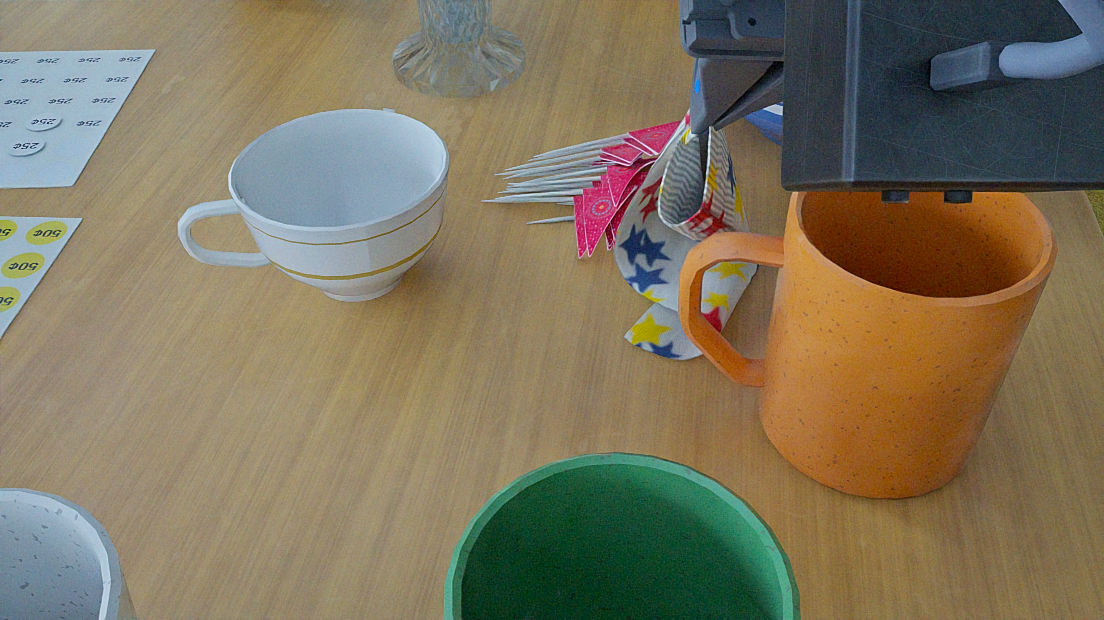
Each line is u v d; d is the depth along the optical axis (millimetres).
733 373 368
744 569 264
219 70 602
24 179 516
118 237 478
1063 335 415
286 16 656
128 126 555
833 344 315
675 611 300
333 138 454
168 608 327
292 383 403
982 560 334
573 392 396
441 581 332
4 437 384
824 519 348
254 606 327
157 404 396
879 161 201
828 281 303
